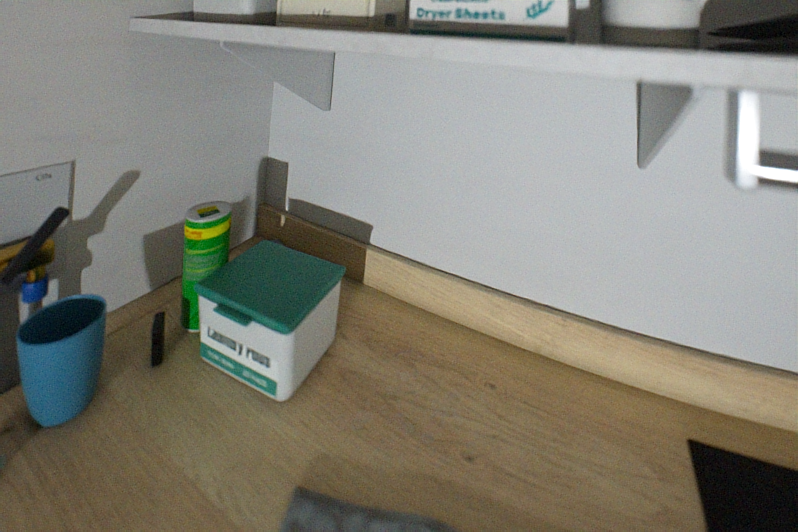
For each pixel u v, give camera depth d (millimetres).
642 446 341
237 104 682
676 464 319
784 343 371
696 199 432
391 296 575
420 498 290
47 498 243
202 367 405
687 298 421
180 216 574
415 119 613
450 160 578
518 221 522
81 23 446
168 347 425
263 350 382
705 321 409
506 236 527
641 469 317
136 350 411
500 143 547
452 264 556
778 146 402
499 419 375
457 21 388
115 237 480
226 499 271
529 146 528
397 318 527
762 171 193
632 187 465
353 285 595
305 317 405
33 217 390
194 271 465
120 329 439
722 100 433
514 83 548
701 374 389
